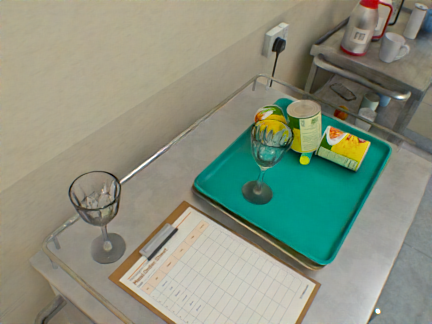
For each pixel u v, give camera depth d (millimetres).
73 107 718
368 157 938
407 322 1674
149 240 743
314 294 693
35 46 587
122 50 752
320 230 770
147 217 784
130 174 798
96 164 858
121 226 763
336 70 1466
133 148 947
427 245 1986
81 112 741
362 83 1427
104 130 824
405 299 1756
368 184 867
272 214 787
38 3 553
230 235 765
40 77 624
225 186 830
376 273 738
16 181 687
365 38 1489
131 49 772
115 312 594
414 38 1735
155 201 815
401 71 1498
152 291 670
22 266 811
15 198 704
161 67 883
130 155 952
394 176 933
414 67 1534
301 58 1704
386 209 856
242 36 1140
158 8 779
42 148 703
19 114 624
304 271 728
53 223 832
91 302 650
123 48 752
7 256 757
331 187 856
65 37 626
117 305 651
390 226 822
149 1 747
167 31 838
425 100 2344
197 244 744
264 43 1284
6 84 576
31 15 553
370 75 1465
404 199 882
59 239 731
